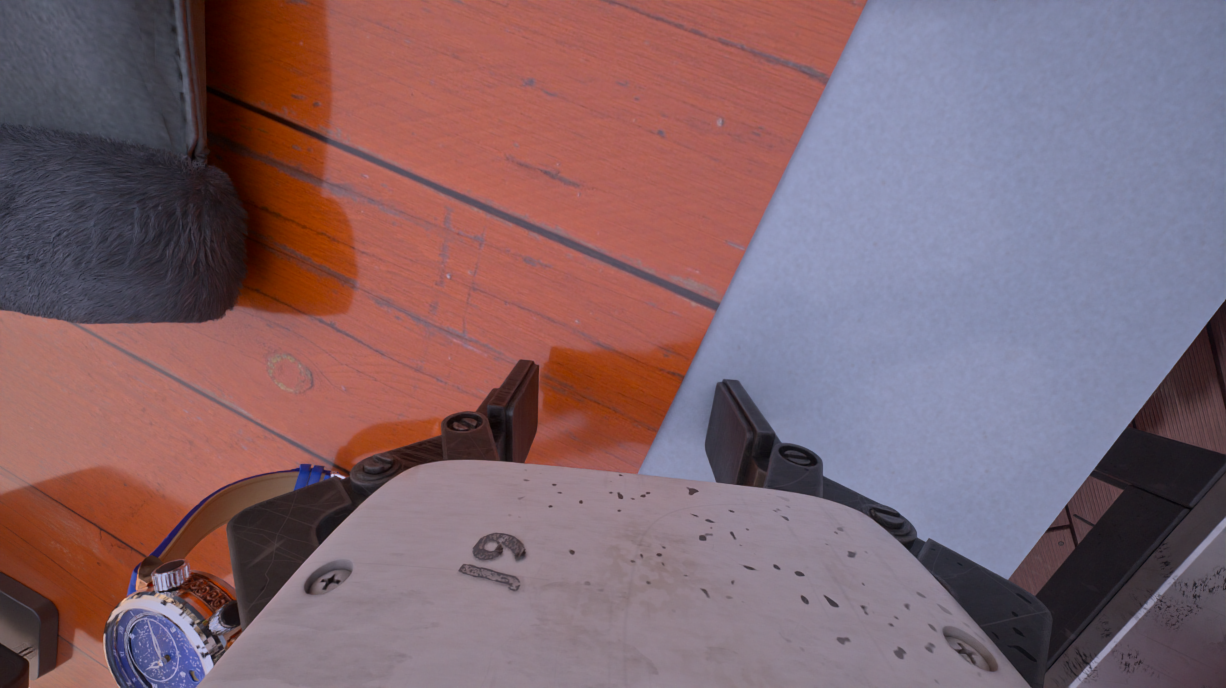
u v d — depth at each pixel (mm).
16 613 247
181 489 214
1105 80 119
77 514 234
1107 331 127
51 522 240
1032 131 124
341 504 83
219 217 154
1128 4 115
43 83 136
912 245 134
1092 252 125
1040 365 132
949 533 145
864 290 139
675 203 145
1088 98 120
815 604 51
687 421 158
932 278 135
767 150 136
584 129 147
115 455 220
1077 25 118
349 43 160
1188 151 117
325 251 176
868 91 130
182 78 143
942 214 131
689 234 145
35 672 252
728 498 72
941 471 143
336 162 168
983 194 128
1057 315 129
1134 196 121
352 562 53
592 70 143
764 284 145
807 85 131
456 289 166
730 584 52
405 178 163
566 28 143
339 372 184
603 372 159
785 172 139
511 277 161
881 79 129
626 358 156
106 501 227
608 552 55
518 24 146
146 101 139
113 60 133
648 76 140
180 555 140
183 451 210
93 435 221
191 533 143
